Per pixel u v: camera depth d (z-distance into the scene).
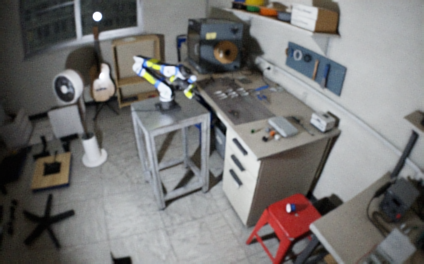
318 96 1.597
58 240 1.336
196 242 1.524
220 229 1.630
